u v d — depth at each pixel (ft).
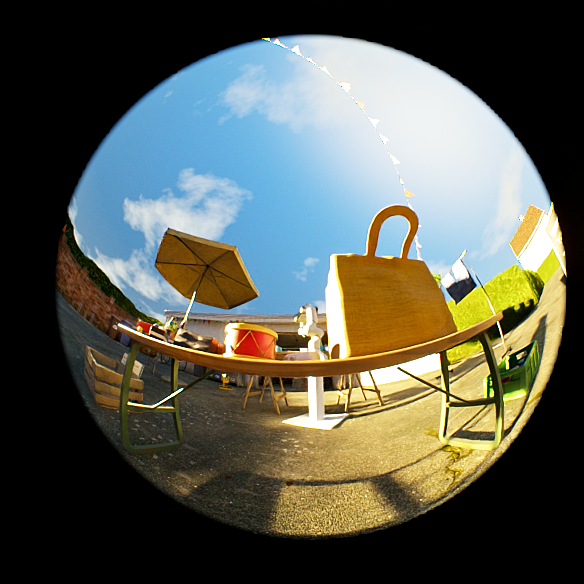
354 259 1.266
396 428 1.677
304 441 1.784
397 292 1.080
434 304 1.027
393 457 0.781
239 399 5.495
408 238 1.188
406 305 1.002
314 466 0.923
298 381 18.235
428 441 0.783
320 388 3.689
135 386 0.826
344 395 4.521
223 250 6.892
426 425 1.279
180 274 8.196
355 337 0.902
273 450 1.338
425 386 4.411
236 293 10.231
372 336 0.908
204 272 8.363
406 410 2.508
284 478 0.625
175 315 16.642
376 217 1.062
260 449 1.303
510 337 2.537
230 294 10.422
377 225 1.119
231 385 11.561
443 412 0.877
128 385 0.402
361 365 0.689
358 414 3.334
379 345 0.863
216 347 1.042
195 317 16.647
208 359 0.692
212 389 6.534
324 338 19.030
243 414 3.197
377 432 1.765
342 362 0.706
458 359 7.234
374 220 1.085
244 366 0.689
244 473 0.577
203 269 8.877
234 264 7.770
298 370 0.687
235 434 1.676
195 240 5.419
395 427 1.739
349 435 1.909
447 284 5.332
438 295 1.097
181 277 8.419
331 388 14.159
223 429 1.745
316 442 1.730
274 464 0.920
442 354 1.268
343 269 1.214
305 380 19.997
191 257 7.465
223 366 0.678
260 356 0.980
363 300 1.051
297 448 1.482
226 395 5.799
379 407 3.611
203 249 6.758
